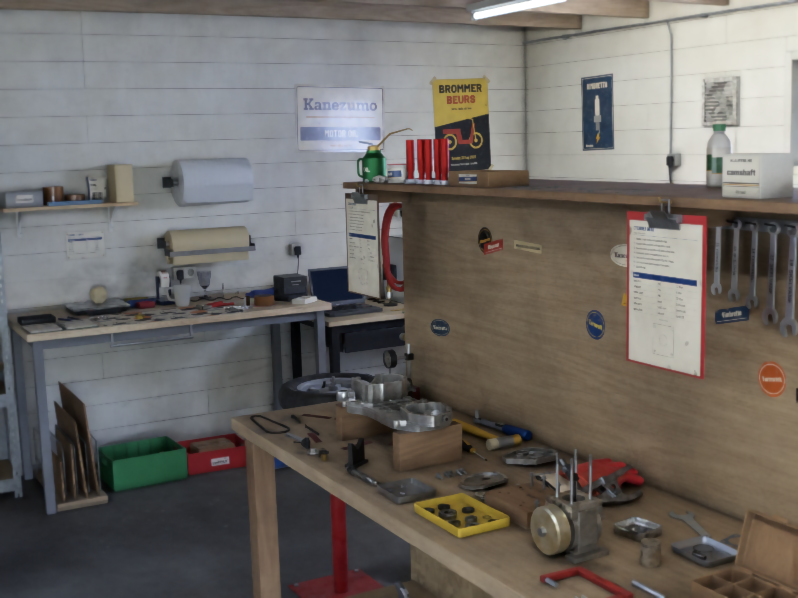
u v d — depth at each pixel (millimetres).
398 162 6615
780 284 2147
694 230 2036
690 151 5754
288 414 3328
